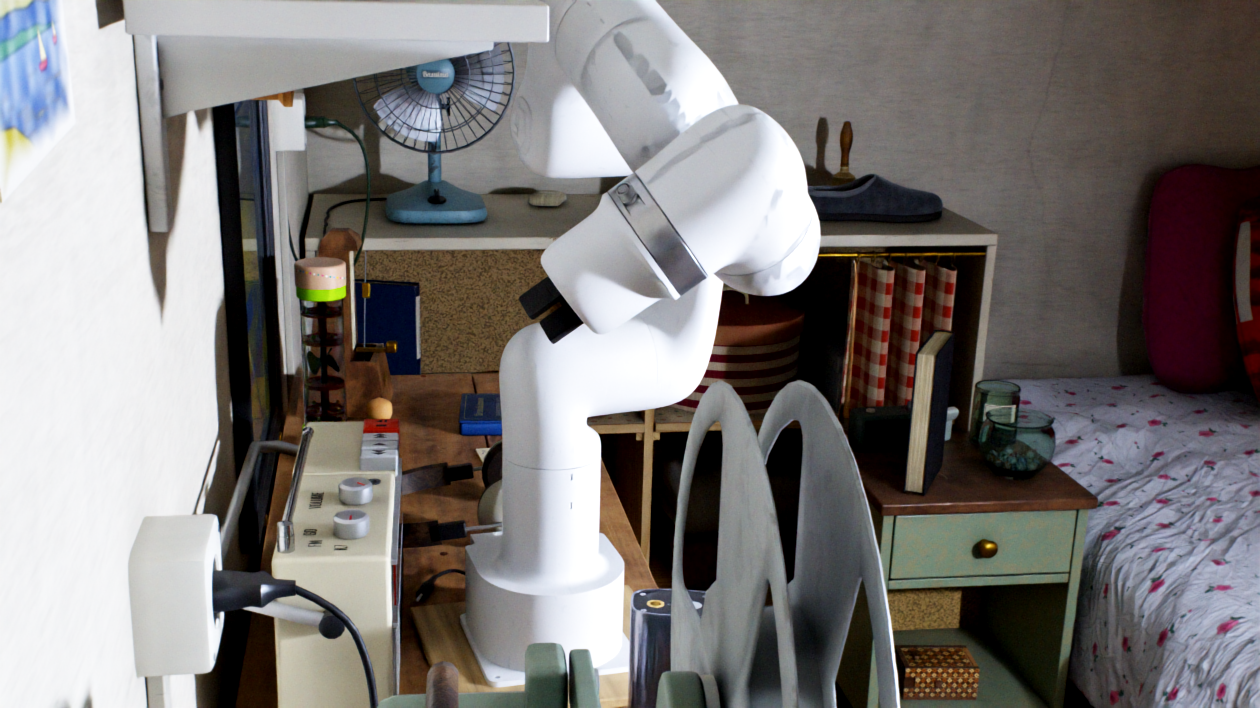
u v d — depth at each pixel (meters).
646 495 2.842
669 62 0.917
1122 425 2.808
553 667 0.681
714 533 2.995
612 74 0.936
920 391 2.302
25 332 0.575
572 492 1.180
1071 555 2.402
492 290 3.041
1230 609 2.167
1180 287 3.080
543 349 1.150
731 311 2.897
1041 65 3.081
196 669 0.810
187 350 1.047
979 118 3.097
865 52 3.018
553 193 2.868
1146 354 3.324
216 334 1.232
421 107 2.657
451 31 0.768
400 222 2.676
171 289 0.975
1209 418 2.990
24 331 0.573
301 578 1.016
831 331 3.019
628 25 0.956
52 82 0.631
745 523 0.346
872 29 3.006
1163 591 2.277
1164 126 3.163
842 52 3.011
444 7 0.764
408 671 1.231
